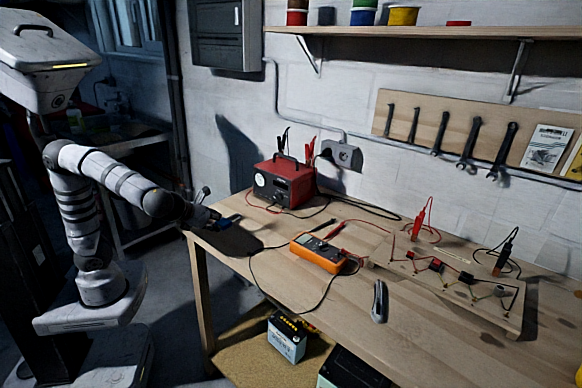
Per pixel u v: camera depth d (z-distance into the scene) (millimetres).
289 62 1232
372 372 1129
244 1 1148
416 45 906
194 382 1397
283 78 1277
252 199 1178
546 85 749
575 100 724
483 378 569
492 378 570
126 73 2203
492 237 941
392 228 1030
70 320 982
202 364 1476
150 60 1889
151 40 2089
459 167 938
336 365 1155
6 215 858
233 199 1171
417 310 710
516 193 862
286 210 1111
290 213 1084
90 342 1283
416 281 757
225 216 1056
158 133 1940
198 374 1431
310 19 1107
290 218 1062
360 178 1190
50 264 1038
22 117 2315
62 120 2143
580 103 720
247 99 1461
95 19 2282
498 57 790
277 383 1254
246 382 1253
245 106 1488
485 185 907
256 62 1296
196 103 1747
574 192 779
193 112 1797
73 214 868
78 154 750
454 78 871
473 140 863
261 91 1384
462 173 938
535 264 889
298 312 722
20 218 903
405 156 1042
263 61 1298
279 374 1289
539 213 842
